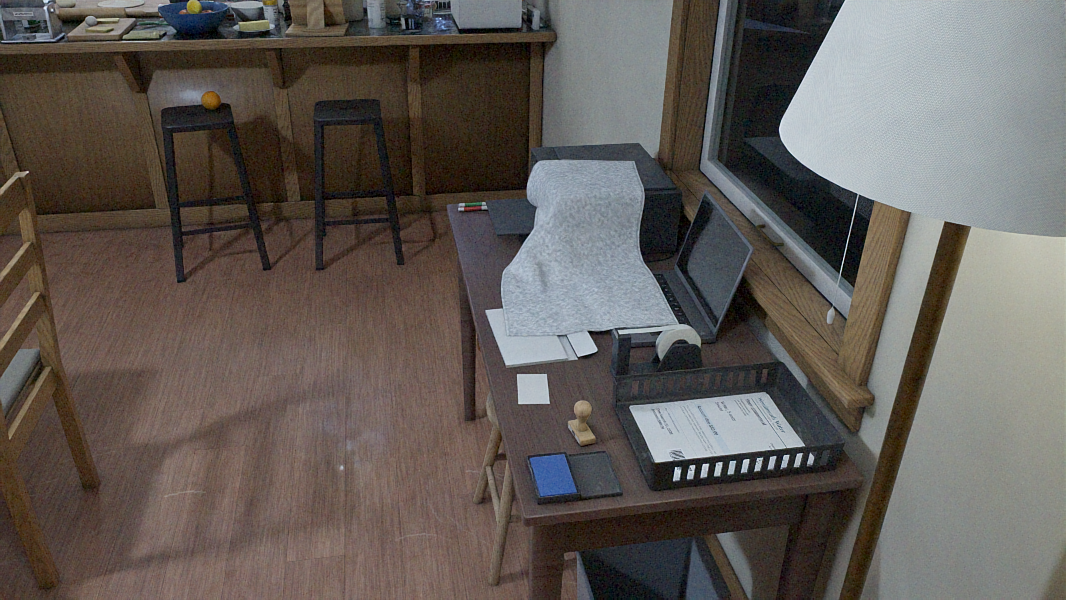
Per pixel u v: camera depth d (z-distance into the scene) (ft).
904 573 4.650
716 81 7.320
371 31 11.989
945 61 2.301
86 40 11.208
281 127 12.938
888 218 4.451
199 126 11.061
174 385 9.666
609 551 6.320
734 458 4.690
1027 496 3.694
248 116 12.796
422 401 9.487
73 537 7.624
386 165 11.735
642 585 6.540
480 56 12.983
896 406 3.282
